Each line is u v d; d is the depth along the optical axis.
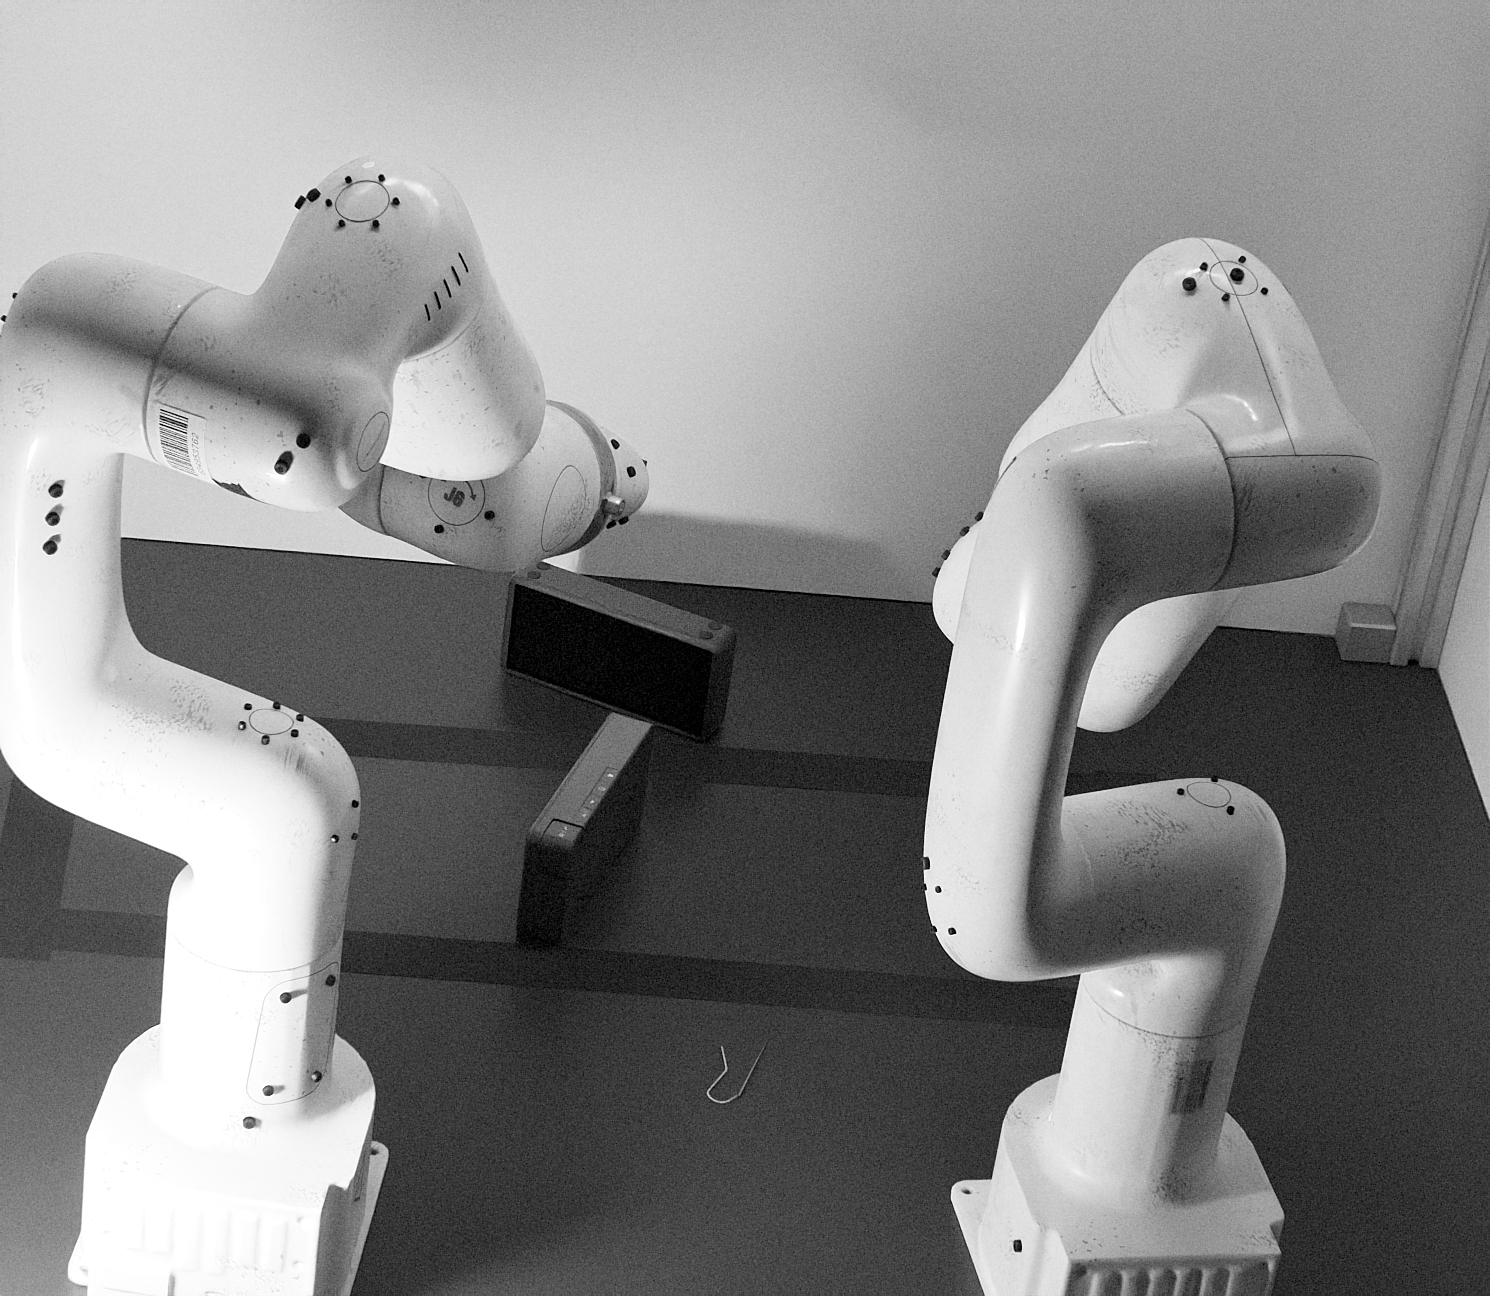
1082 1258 1.913
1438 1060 2.202
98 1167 1.882
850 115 2.350
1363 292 2.427
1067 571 1.717
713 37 2.320
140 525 2.476
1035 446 1.736
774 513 2.491
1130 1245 1.925
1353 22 2.334
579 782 2.202
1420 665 2.536
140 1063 1.947
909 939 2.234
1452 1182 2.116
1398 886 2.335
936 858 1.827
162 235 2.372
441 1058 2.098
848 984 2.193
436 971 2.158
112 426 1.736
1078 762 2.402
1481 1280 2.054
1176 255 1.808
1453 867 2.358
